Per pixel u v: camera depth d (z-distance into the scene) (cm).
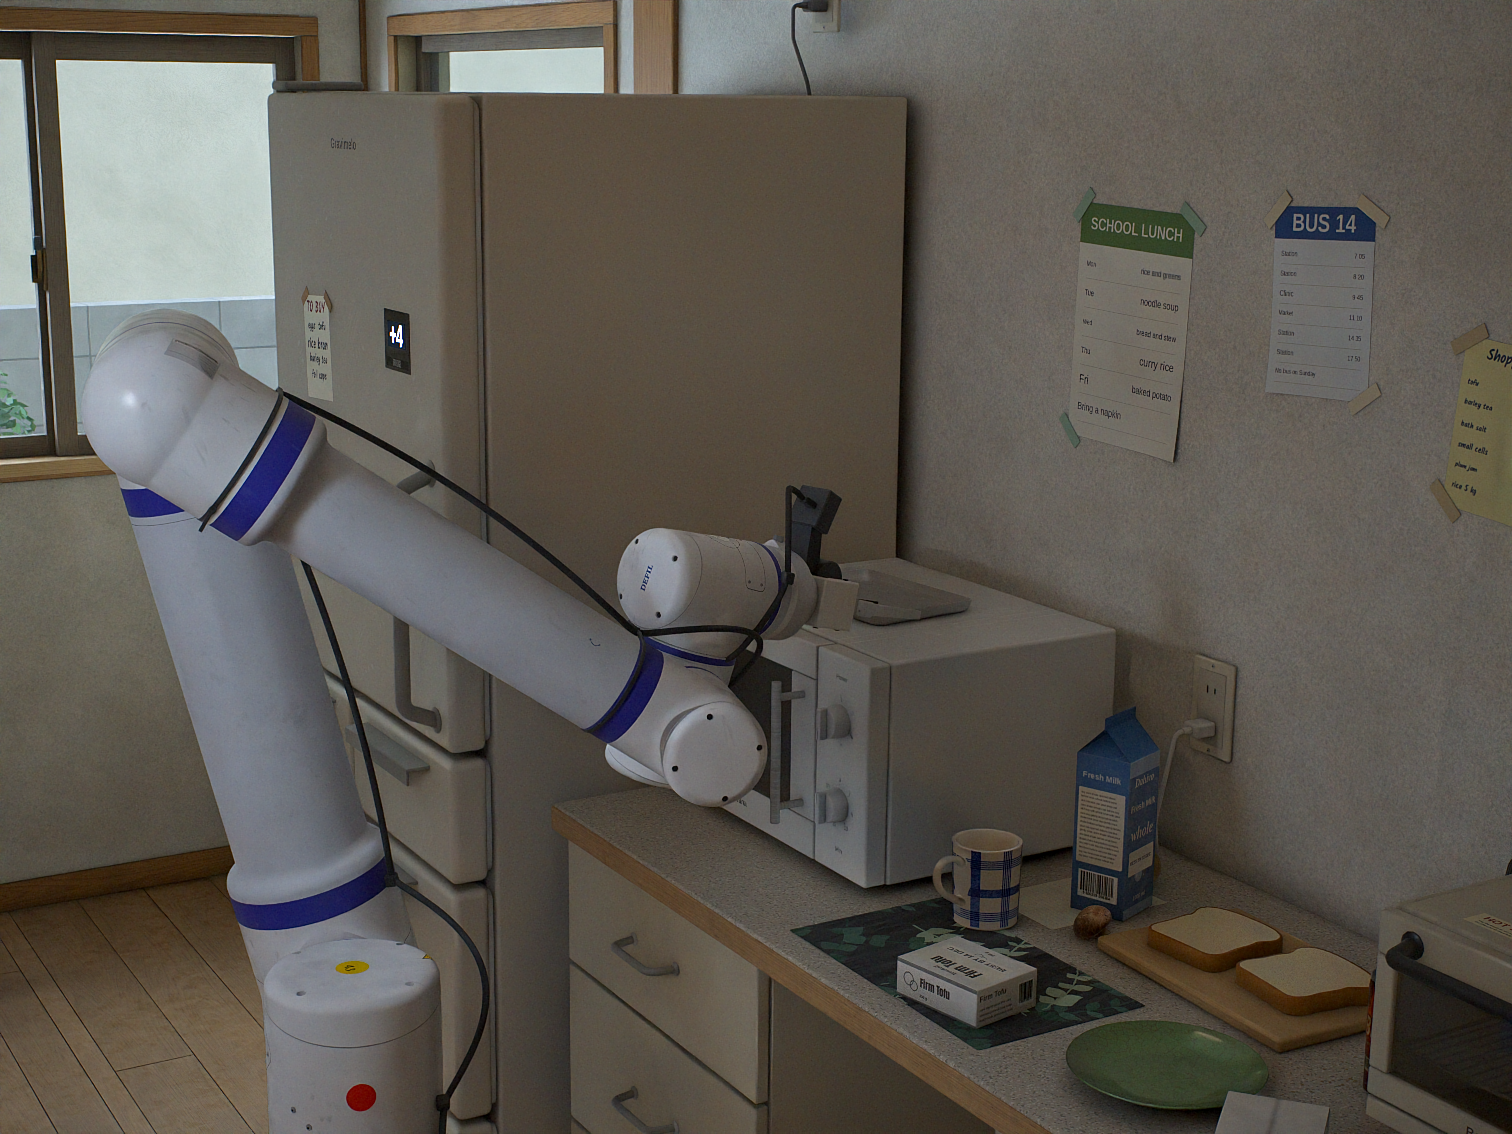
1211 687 269.0
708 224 295.6
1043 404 293.6
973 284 304.6
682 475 301.2
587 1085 300.6
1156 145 268.7
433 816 298.9
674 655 208.0
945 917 255.4
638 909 280.7
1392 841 246.4
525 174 280.3
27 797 491.7
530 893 301.6
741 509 307.2
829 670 262.1
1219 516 265.7
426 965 193.9
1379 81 236.5
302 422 181.9
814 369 309.0
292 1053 187.8
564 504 292.6
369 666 315.2
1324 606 251.8
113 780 501.3
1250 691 264.1
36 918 489.9
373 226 295.6
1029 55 288.5
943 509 316.6
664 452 299.0
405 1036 188.7
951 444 313.2
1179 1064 215.2
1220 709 268.0
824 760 265.3
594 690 191.4
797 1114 261.7
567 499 292.6
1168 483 273.2
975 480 309.0
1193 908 259.3
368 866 203.9
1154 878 265.4
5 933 481.0
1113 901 254.9
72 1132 389.4
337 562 184.2
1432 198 231.8
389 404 297.3
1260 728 263.3
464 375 281.4
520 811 298.3
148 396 175.2
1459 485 232.4
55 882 498.1
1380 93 236.5
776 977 245.8
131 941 477.3
